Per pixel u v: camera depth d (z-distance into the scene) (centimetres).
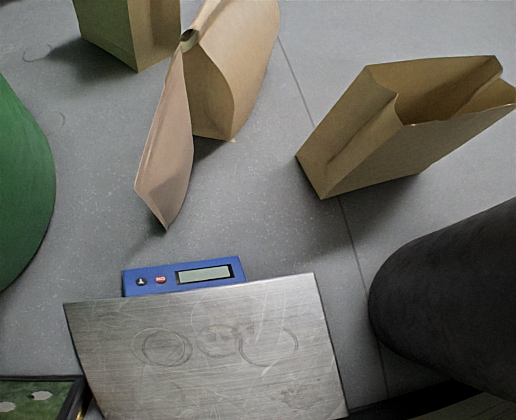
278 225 64.4
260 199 65.3
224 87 50.7
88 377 48.4
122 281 59.0
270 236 63.7
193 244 62.0
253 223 64.0
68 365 53.7
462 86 50.0
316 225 65.0
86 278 58.4
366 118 44.5
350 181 58.4
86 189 62.5
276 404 50.3
